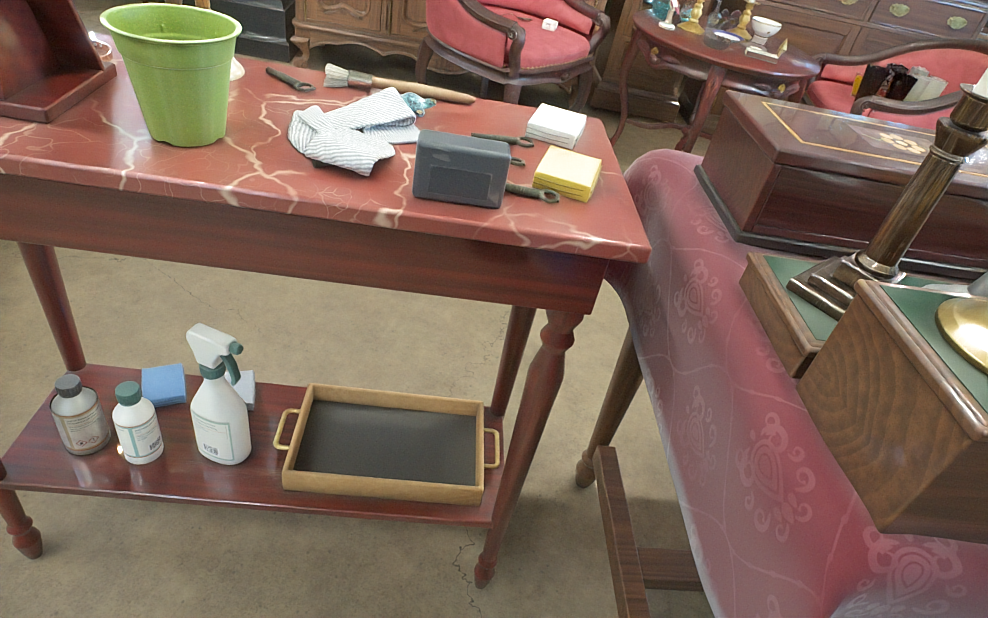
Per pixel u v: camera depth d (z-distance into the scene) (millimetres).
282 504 967
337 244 654
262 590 1067
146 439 946
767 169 703
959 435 380
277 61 3028
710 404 647
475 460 1094
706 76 2288
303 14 2809
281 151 650
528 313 1036
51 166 556
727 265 703
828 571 437
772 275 620
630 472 1431
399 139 716
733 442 585
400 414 1144
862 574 425
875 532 434
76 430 928
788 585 475
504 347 1100
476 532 1236
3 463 929
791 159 685
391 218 603
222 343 860
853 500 455
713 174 841
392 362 1565
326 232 645
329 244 654
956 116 488
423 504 1015
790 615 469
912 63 2708
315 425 1087
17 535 979
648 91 3278
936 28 3031
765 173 706
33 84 629
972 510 419
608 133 3101
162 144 615
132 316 1516
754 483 538
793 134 722
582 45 2473
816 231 750
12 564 1022
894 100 2281
